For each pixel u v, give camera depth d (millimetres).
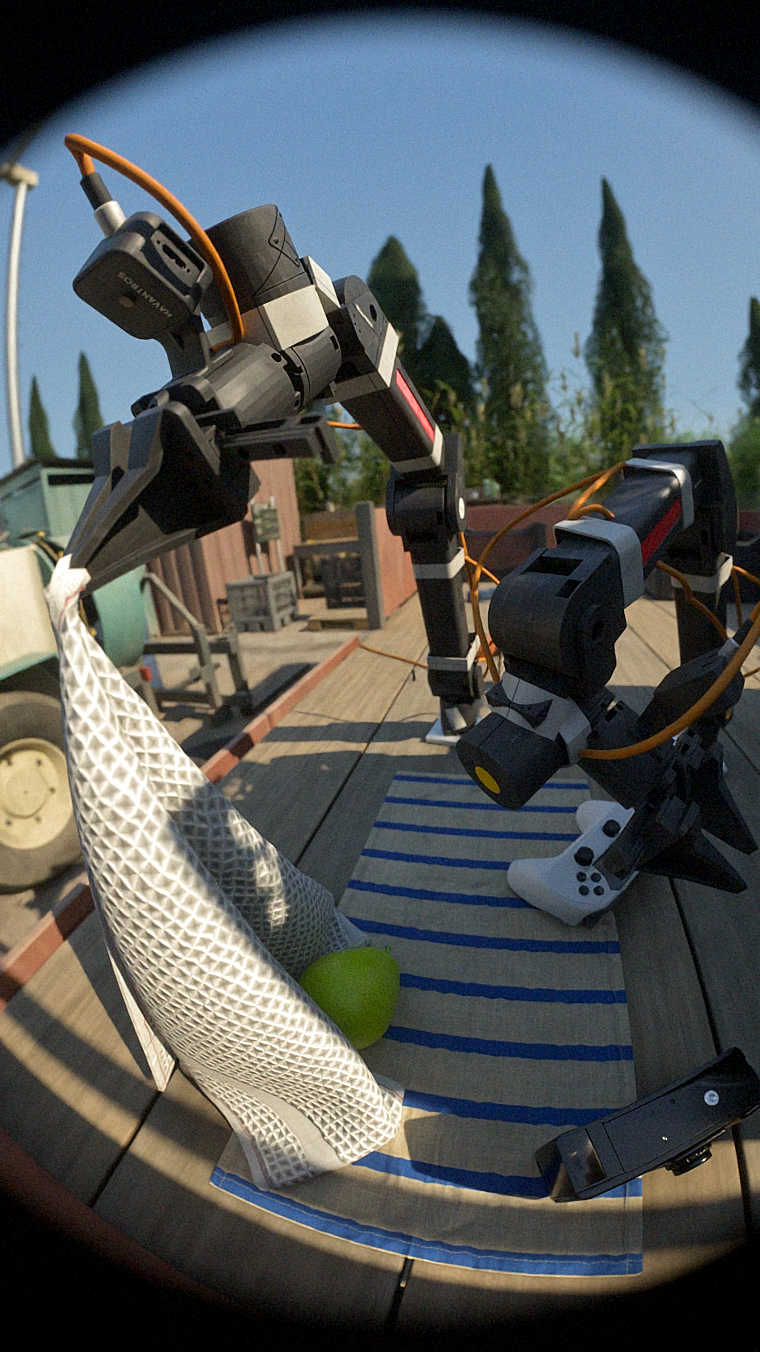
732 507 309
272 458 142
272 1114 179
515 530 2276
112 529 139
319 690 920
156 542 156
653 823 204
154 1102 186
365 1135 164
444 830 475
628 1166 107
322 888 311
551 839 439
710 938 280
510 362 7167
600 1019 240
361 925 355
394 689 891
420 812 510
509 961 305
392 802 533
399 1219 125
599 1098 183
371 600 1333
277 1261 95
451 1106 195
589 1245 94
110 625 1774
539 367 6908
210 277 121
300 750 679
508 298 6454
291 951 256
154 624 4657
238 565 4922
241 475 159
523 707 249
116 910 135
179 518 164
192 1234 101
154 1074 174
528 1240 105
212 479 151
